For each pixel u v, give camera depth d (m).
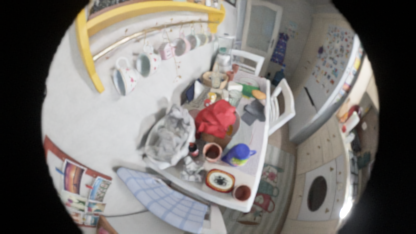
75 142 0.116
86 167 0.148
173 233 0.450
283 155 1.232
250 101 0.753
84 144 0.155
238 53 1.086
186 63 0.593
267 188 0.980
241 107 0.706
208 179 0.373
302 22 0.869
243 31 1.703
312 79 0.945
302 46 1.319
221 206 0.885
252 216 0.783
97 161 0.212
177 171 0.449
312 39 0.915
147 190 0.286
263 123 0.633
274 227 0.631
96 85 0.137
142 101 0.397
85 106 0.148
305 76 1.369
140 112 0.406
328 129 0.647
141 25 0.209
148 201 0.226
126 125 0.346
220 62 0.828
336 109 0.574
